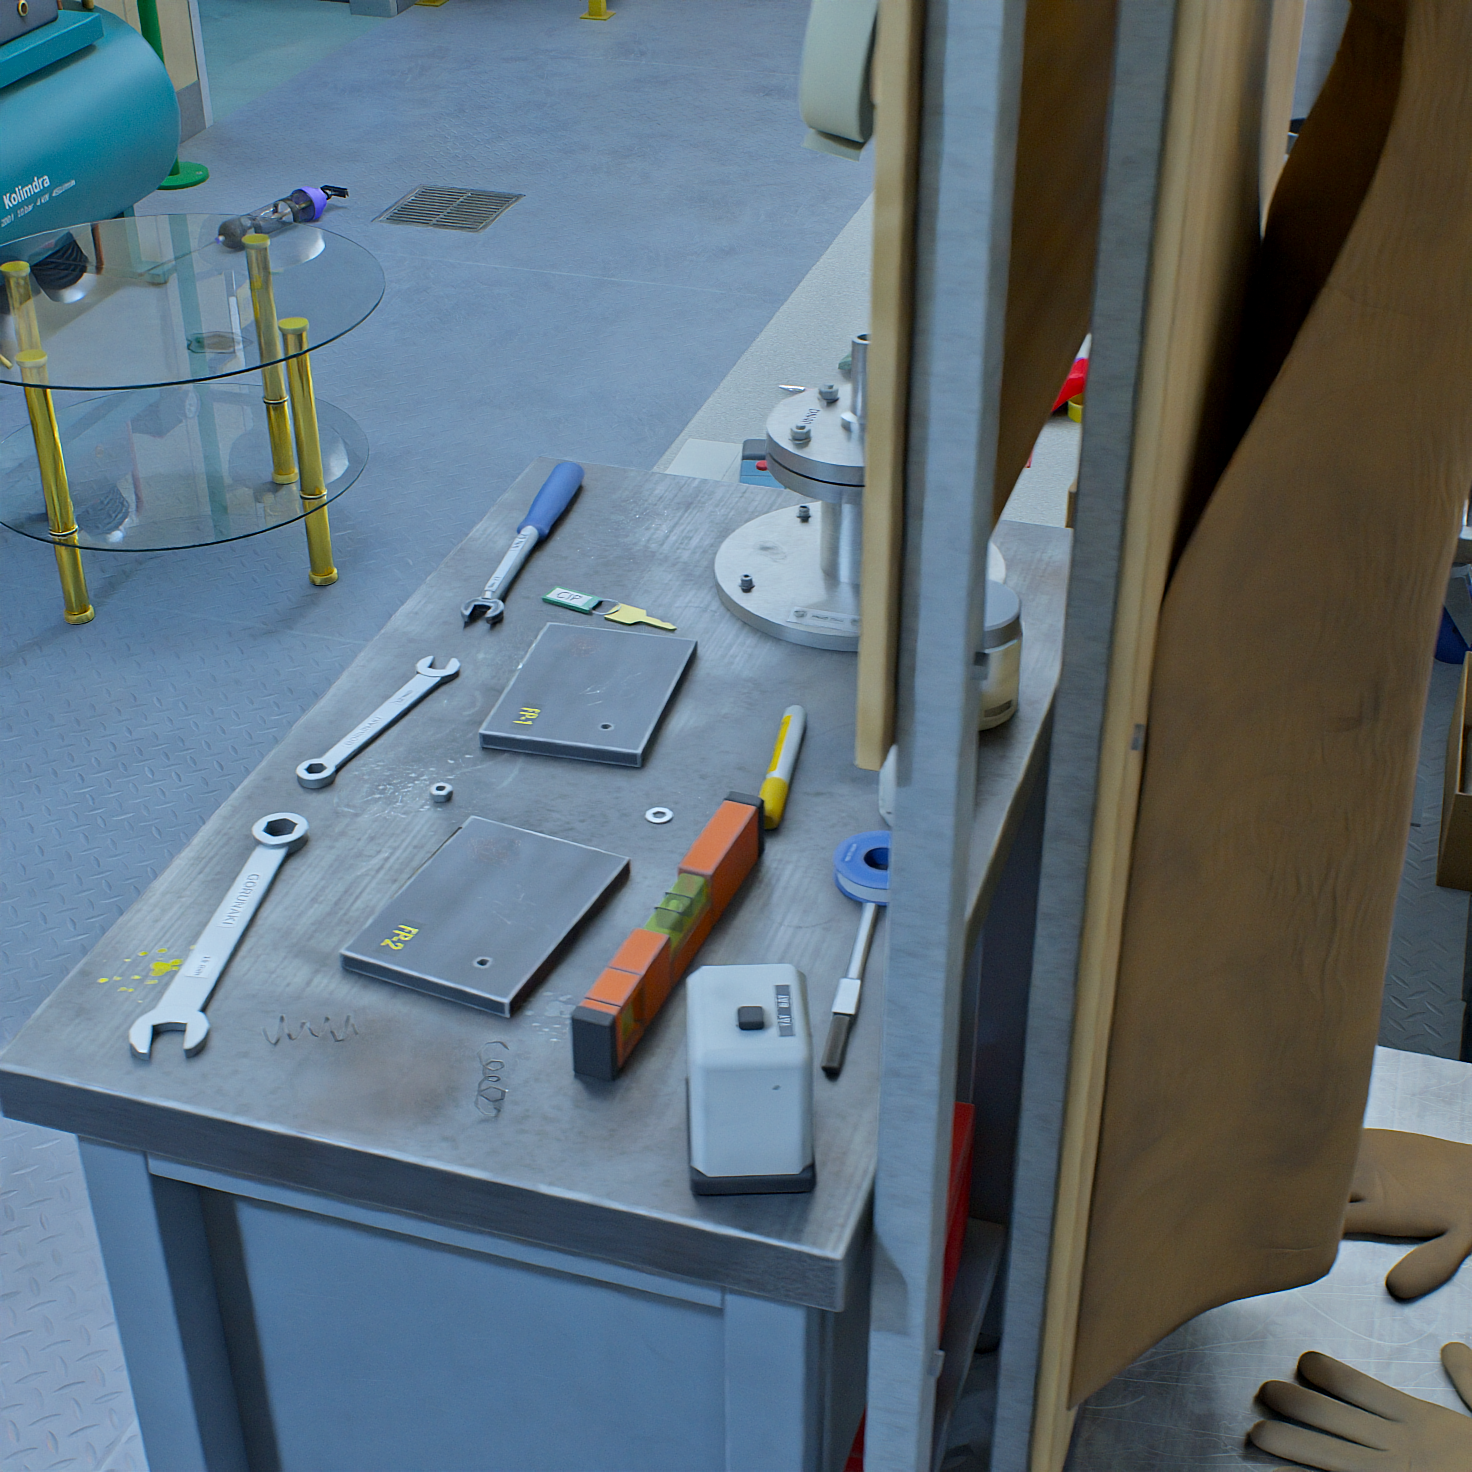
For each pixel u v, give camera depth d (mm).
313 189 4807
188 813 2919
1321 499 1126
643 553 1695
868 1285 1461
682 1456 1306
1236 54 975
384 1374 1352
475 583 1656
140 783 2980
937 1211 1110
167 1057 1205
